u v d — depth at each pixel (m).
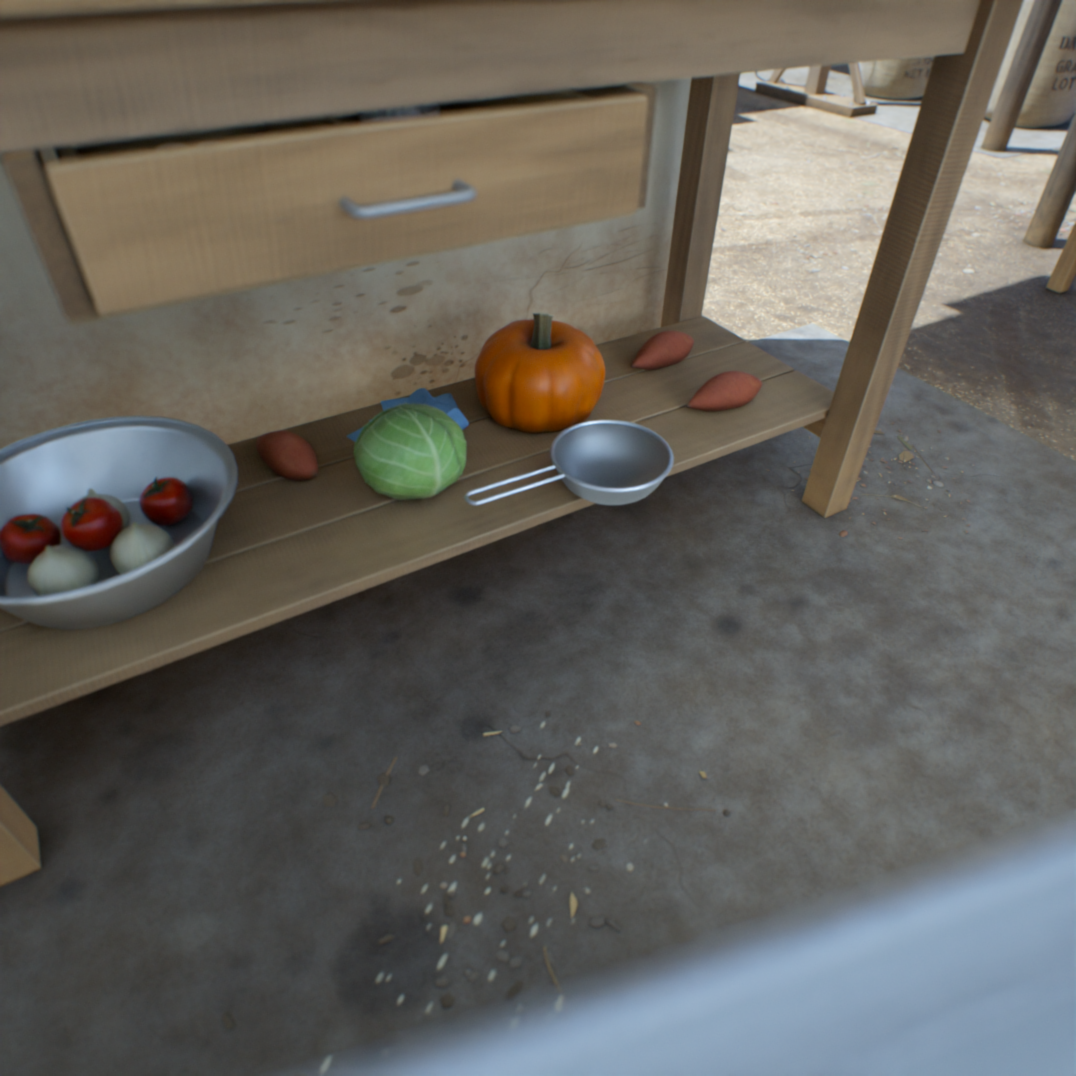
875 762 0.989
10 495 0.971
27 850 0.838
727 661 1.115
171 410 1.242
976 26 0.888
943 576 1.262
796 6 0.750
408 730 1.015
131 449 1.038
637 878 0.868
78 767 0.961
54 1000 0.758
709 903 0.847
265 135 0.552
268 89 0.556
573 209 0.710
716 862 0.884
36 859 0.854
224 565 0.968
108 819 0.909
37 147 0.504
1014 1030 0.122
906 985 0.077
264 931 0.815
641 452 1.132
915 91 4.239
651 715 1.040
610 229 1.491
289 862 0.874
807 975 0.077
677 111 1.416
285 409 1.349
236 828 0.904
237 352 1.244
